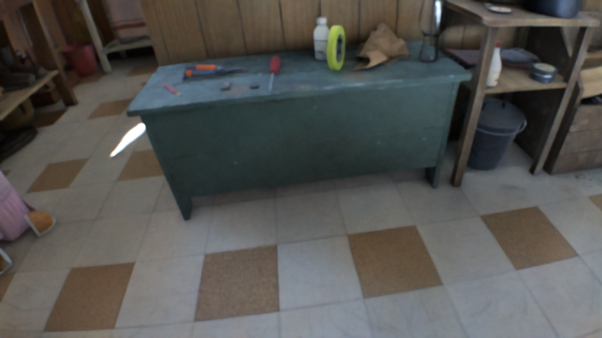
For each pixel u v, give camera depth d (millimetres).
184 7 1014
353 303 855
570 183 1176
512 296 836
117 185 1314
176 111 888
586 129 1098
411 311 827
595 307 779
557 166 1192
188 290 908
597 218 1027
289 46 1142
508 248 963
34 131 1780
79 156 1515
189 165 1001
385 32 1059
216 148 978
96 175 1379
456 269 919
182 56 1108
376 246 1002
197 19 1043
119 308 863
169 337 797
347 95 930
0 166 1496
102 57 2397
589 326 741
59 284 926
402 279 905
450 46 1217
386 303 850
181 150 965
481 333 765
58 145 1619
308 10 1077
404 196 1174
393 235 1033
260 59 1092
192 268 969
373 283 900
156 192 1265
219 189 1074
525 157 1321
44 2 2307
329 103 938
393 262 952
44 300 879
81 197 1262
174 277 945
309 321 822
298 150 1022
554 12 846
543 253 937
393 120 1002
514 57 1085
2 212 1009
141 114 847
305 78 934
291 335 794
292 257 985
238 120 932
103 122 1792
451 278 897
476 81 956
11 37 1943
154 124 902
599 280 842
